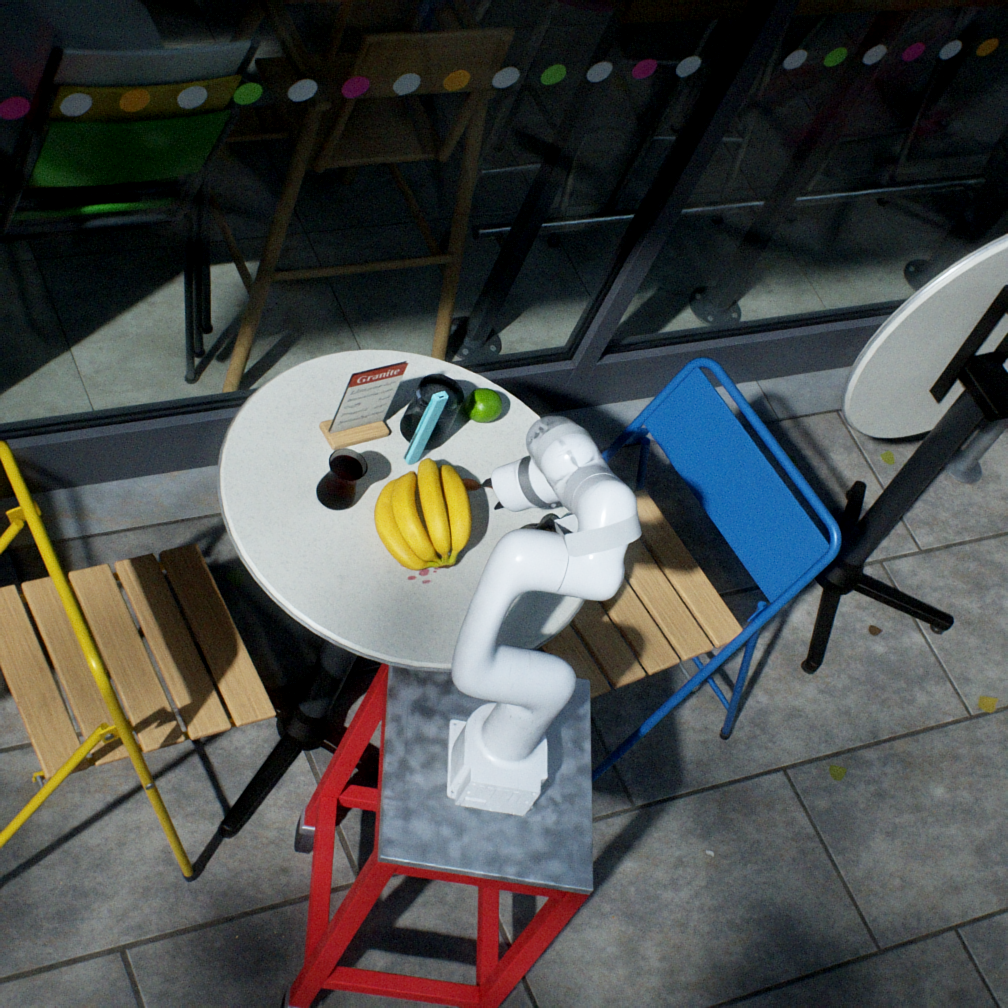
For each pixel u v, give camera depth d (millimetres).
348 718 3685
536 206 3990
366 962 3409
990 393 3713
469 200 3941
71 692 3003
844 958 3715
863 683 4123
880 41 3991
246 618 3743
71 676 3019
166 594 3157
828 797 3922
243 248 4296
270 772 3520
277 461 3039
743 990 3607
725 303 4613
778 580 3285
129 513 3799
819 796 3917
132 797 3454
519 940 3068
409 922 3479
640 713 3900
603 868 3666
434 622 2953
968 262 3470
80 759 2854
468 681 2709
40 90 3201
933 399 3852
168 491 3858
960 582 4381
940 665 4222
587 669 3329
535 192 3979
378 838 2847
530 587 2627
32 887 3301
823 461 4468
